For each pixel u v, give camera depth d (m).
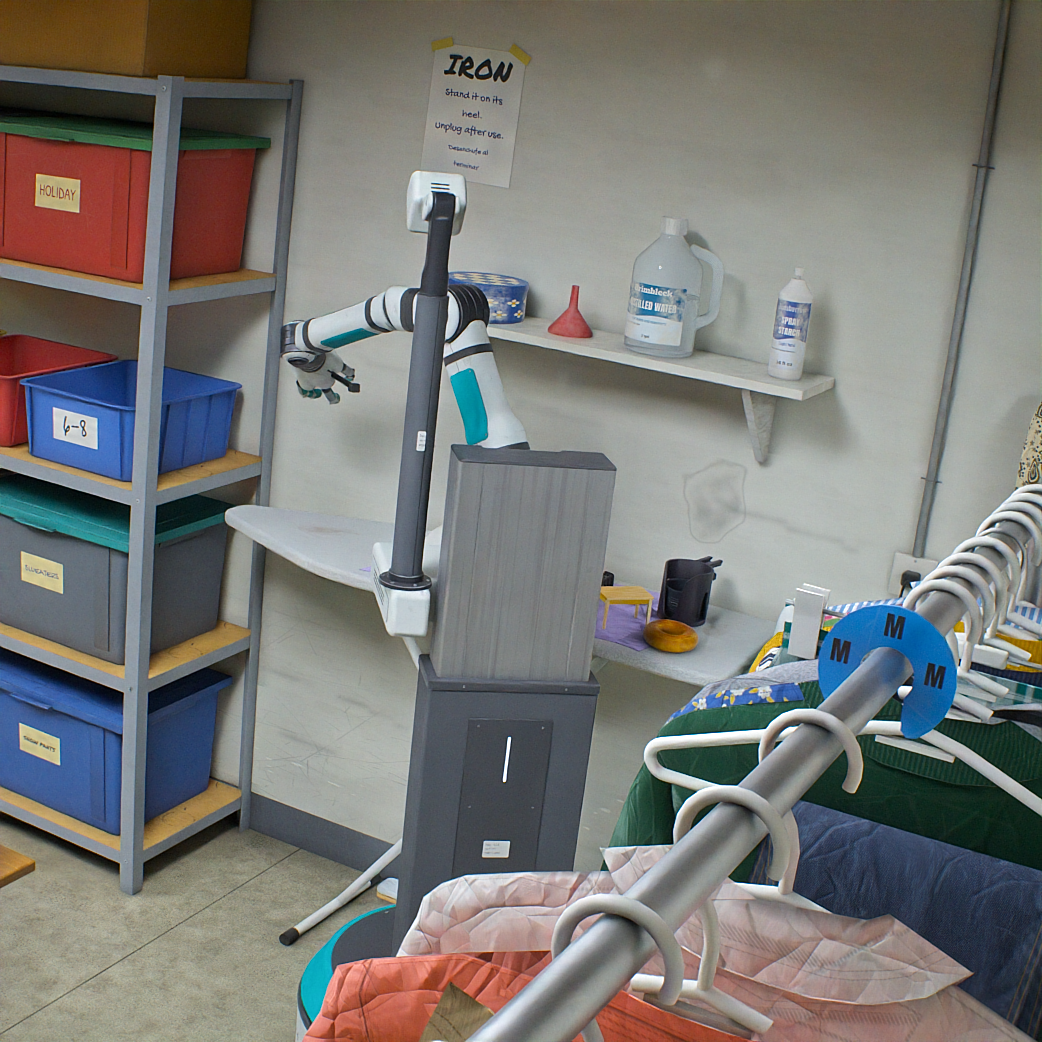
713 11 3.079
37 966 3.344
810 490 3.195
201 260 3.514
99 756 3.684
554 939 0.664
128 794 3.611
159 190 3.221
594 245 3.303
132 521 3.433
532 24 3.262
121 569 3.532
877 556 3.157
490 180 3.380
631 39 3.170
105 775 3.695
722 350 3.221
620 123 3.220
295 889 3.801
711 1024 0.789
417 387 2.636
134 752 3.573
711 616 3.243
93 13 3.265
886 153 2.982
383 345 3.589
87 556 3.572
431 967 0.867
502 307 3.257
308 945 3.570
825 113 3.020
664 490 3.344
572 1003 0.591
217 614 3.974
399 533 2.712
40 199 3.434
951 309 2.987
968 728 1.167
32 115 3.688
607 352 3.120
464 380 2.848
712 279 3.200
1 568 3.719
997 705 1.317
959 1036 0.851
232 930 3.591
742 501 3.268
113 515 3.651
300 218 3.623
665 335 3.096
